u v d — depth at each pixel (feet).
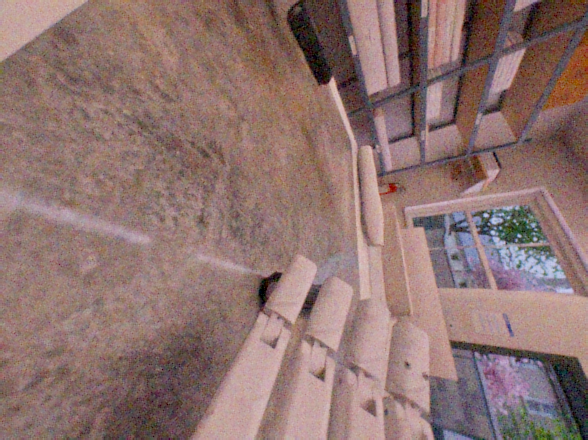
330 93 1.622
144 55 0.349
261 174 0.602
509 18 3.634
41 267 0.216
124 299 0.274
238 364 0.196
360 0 3.648
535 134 7.580
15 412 0.190
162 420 0.290
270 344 0.235
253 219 0.538
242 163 0.534
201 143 0.427
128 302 0.277
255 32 0.704
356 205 1.902
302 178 0.866
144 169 0.321
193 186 0.394
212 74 0.487
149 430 0.276
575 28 3.667
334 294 0.286
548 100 4.998
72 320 0.230
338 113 1.784
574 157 7.057
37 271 0.214
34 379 0.202
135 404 0.267
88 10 0.289
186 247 0.362
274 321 0.251
